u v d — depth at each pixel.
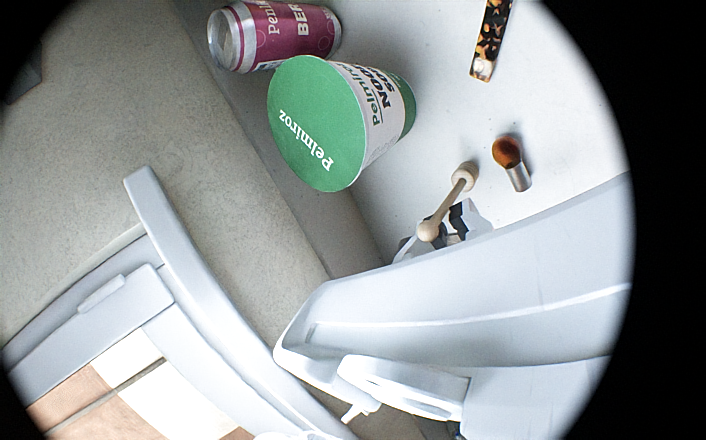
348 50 0.164
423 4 0.088
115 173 0.176
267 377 0.176
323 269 0.282
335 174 0.139
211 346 0.246
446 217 0.189
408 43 0.120
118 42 0.163
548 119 0.073
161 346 0.208
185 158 0.214
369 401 0.080
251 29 0.106
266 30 0.112
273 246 0.254
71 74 0.134
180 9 0.189
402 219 0.241
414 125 0.166
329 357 0.083
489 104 0.103
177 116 0.210
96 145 0.163
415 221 0.226
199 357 0.228
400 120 0.133
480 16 0.067
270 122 0.163
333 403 0.271
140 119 0.189
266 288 0.246
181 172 0.211
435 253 0.083
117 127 0.175
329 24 0.135
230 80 0.225
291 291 0.259
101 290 0.176
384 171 0.225
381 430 0.316
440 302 0.063
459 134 0.137
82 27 0.126
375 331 0.082
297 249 0.268
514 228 0.053
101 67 0.156
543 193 0.098
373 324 0.085
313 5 0.126
